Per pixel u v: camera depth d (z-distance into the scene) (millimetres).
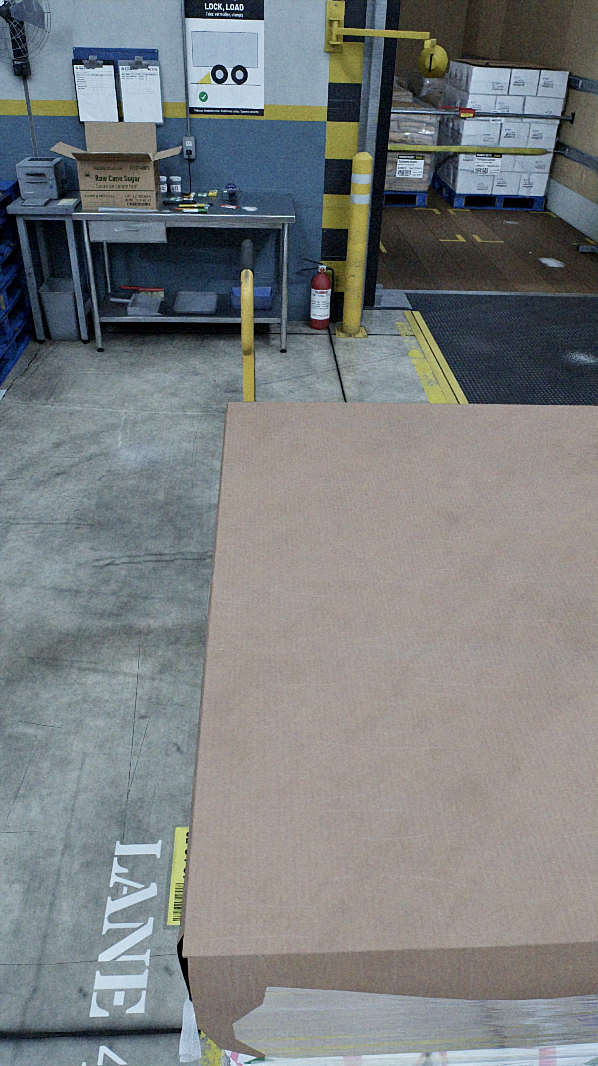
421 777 751
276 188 4442
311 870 667
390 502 1167
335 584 998
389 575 1016
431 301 5338
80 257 4613
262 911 635
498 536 1100
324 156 4353
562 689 853
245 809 716
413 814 716
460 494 1194
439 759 770
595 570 1040
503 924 631
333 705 826
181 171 4358
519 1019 695
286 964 612
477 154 7679
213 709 817
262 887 652
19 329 4327
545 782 749
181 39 3969
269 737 788
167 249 4615
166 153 3980
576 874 669
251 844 686
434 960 620
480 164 7738
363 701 831
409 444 1328
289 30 3972
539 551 1073
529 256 6465
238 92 4132
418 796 733
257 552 1052
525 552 1069
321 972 619
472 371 4316
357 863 674
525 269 6124
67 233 4120
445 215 7676
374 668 873
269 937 617
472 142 7623
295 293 4822
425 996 650
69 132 4202
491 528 1117
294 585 994
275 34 3980
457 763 766
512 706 830
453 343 4672
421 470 1253
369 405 1454
